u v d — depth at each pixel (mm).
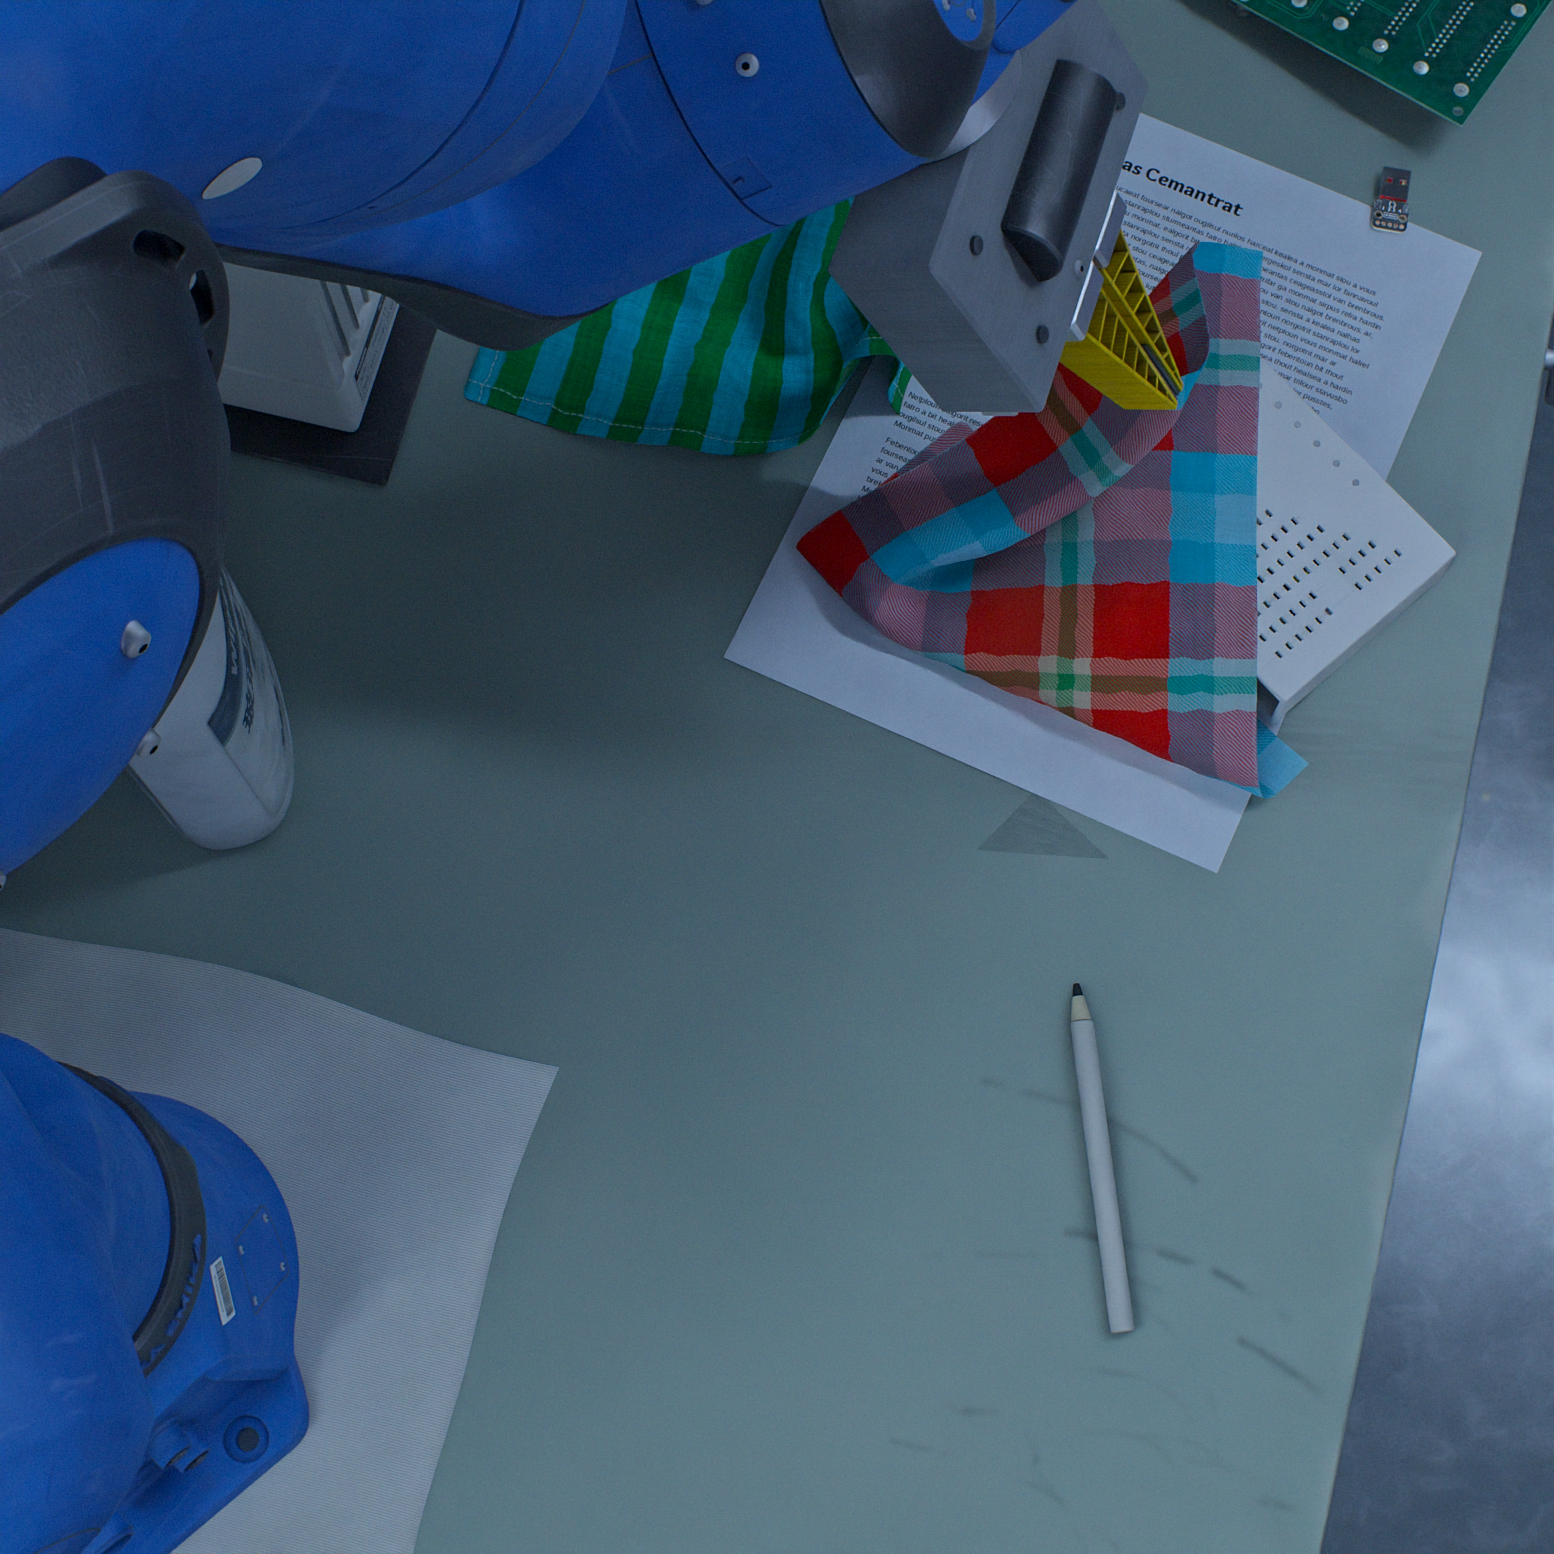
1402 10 1110
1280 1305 974
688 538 1062
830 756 1035
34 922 1015
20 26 369
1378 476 1038
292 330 975
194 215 376
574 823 1027
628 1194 986
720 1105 995
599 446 1073
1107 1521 952
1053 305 876
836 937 1014
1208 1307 974
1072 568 1037
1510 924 1839
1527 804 1865
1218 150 1113
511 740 1037
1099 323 922
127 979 1008
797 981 1009
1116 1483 956
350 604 1053
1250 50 1129
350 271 652
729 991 1008
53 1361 609
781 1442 960
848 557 1042
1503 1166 1790
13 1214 621
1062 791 1031
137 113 386
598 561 1059
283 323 971
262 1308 934
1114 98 871
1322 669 1015
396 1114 993
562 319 736
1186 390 990
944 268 819
